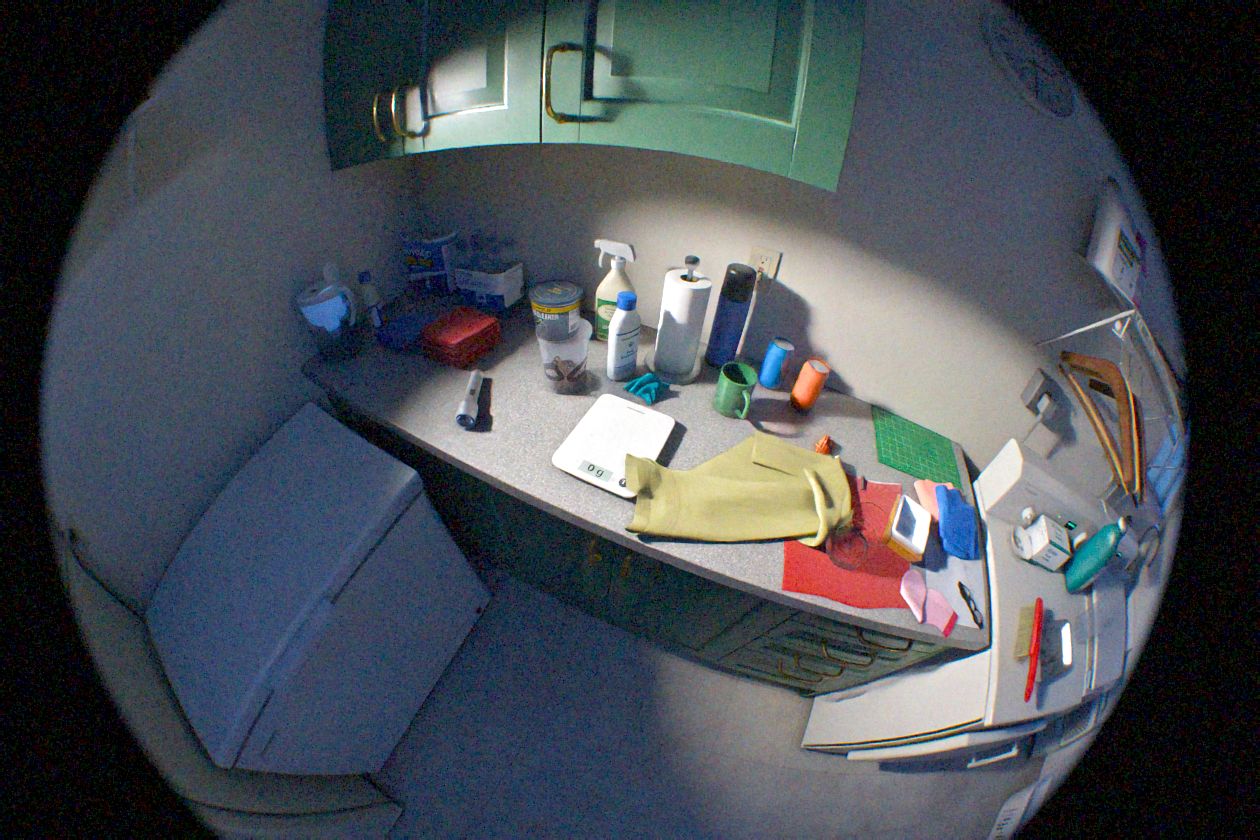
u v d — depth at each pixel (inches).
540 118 18.40
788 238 28.57
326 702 20.58
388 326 37.31
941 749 14.74
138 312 11.38
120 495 11.05
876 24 10.97
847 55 9.35
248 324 25.70
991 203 16.00
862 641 21.53
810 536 23.52
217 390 23.84
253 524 22.26
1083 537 15.88
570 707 41.83
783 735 37.97
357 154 24.41
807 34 9.49
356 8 11.71
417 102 19.33
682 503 24.79
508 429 29.29
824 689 36.67
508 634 48.75
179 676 9.13
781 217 27.60
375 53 16.16
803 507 24.71
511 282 39.38
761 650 33.06
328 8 10.77
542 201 35.81
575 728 39.65
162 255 12.20
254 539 21.34
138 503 13.78
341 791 19.63
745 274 29.10
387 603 28.28
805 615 24.65
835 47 9.32
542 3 12.12
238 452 28.02
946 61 9.65
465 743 35.97
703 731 39.55
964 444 30.98
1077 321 14.69
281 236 25.54
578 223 36.17
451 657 43.19
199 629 13.65
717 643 35.94
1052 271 14.75
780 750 36.26
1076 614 12.61
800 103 12.63
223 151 13.40
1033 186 11.66
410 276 42.42
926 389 30.31
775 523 24.08
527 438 28.76
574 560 35.12
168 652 9.89
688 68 13.53
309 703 18.47
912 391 31.34
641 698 43.27
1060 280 14.44
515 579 55.16
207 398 22.71
